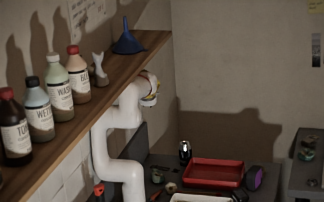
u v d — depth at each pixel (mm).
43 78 1650
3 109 1414
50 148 1550
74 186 2027
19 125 1432
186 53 3127
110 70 2048
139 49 2205
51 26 1817
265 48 3010
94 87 1915
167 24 3004
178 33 3091
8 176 1432
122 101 2033
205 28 3044
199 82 3179
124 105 2032
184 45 3111
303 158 2819
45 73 1639
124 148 2479
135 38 2221
